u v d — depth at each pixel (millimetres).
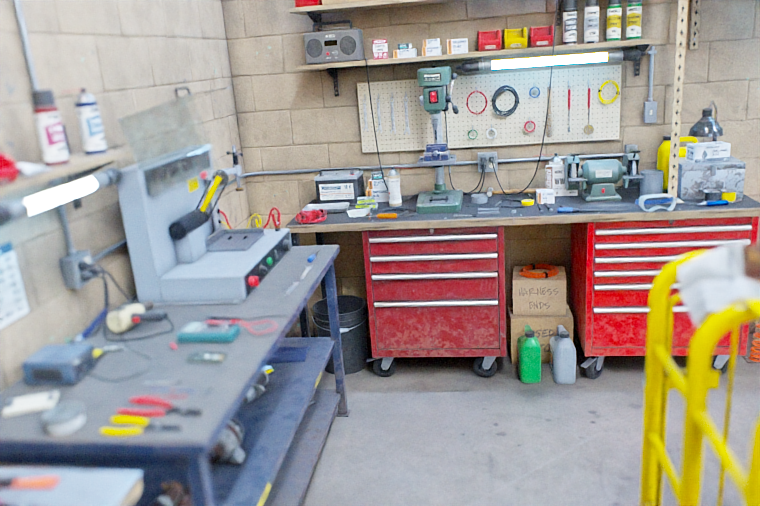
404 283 3319
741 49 3314
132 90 2630
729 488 2496
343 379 3159
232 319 2215
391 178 3448
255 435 2353
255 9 3581
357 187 3558
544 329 3519
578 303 3460
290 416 2461
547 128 3496
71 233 2202
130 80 2612
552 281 3469
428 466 2768
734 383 3230
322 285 3925
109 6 2477
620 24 3201
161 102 2866
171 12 2988
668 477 1809
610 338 3256
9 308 1898
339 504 2575
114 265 2456
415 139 3649
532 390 3310
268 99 3718
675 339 3212
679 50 2935
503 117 3549
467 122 3583
